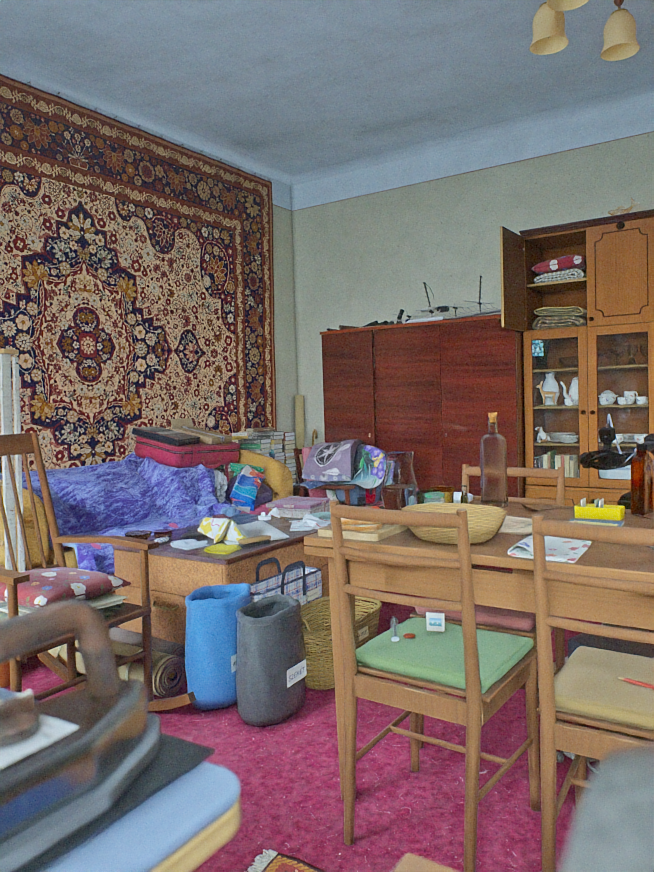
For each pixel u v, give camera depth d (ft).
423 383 16.441
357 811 6.208
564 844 5.667
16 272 13.168
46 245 13.695
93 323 14.609
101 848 1.413
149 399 15.928
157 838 1.440
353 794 5.758
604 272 14.532
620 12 8.127
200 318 17.322
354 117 16.293
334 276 19.962
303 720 8.007
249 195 18.923
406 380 16.686
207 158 17.548
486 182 17.325
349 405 17.572
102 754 1.503
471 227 17.607
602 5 11.887
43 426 13.652
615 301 14.445
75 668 8.881
